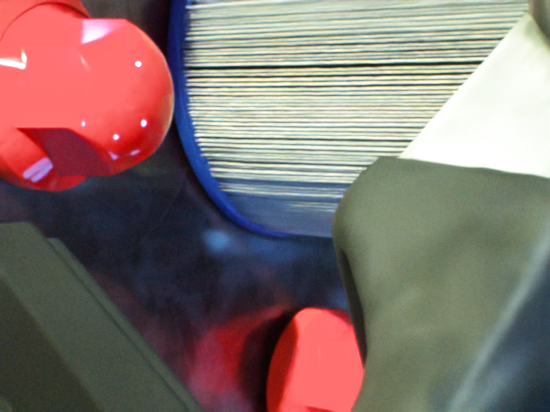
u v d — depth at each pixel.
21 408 0.098
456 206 0.142
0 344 0.101
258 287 0.520
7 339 0.100
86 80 0.393
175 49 0.471
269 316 0.526
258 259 0.520
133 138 0.401
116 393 0.089
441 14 0.418
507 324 0.129
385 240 0.142
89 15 0.446
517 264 0.134
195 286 0.492
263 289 0.523
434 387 0.123
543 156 0.149
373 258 0.141
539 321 0.133
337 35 0.441
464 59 0.413
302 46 0.452
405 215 0.144
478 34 0.412
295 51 0.445
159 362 0.095
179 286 0.485
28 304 0.097
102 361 0.092
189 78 0.473
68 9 0.424
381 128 0.436
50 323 0.095
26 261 0.102
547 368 0.132
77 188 0.445
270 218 0.494
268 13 0.451
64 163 0.412
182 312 0.487
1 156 0.408
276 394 0.521
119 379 0.090
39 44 0.404
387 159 0.152
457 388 0.124
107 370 0.091
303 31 0.448
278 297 0.530
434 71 0.419
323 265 0.553
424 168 0.149
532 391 0.129
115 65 0.396
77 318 0.096
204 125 0.475
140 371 0.092
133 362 0.092
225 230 0.504
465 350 0.127
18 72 0.404
